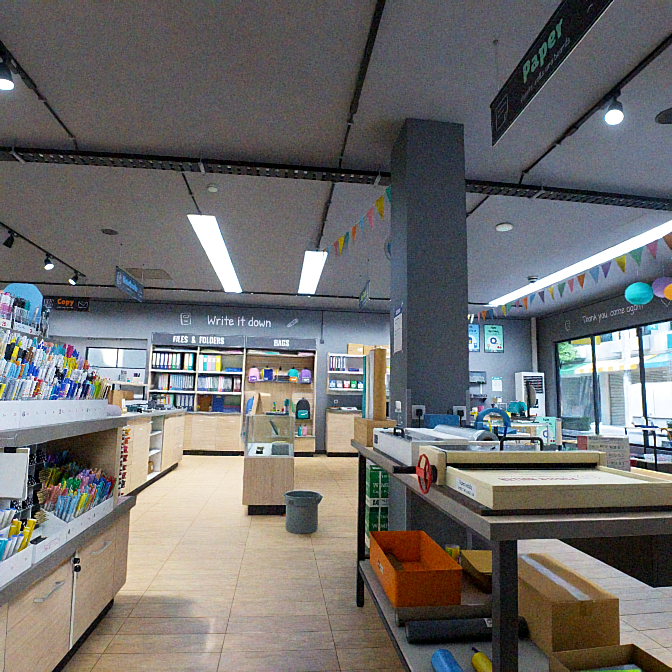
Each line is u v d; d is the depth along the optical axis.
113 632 2.101
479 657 1.449
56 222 5.053
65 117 3.084
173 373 9.037
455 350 2.855
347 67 2.575
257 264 6.562
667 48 2.321
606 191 3.992
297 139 3.331
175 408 7.223
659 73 2.509
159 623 2.209
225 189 4.176
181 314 9.237
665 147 3.253
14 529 1.396
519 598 1.766
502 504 0.944
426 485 1.206
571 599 1.562
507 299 8.361
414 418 2.758
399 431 2.014
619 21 2.170
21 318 1.868
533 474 1.169
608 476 1.148
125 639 2.045
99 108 2.984
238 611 2.372
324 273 6.959
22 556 1.381
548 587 1.667
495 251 5.725
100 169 3.824
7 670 1.312
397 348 3.048
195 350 9.147
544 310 9.324
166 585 2.665
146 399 8.934
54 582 1.613
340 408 9.195
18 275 7.449
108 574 2.156
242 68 2.599
